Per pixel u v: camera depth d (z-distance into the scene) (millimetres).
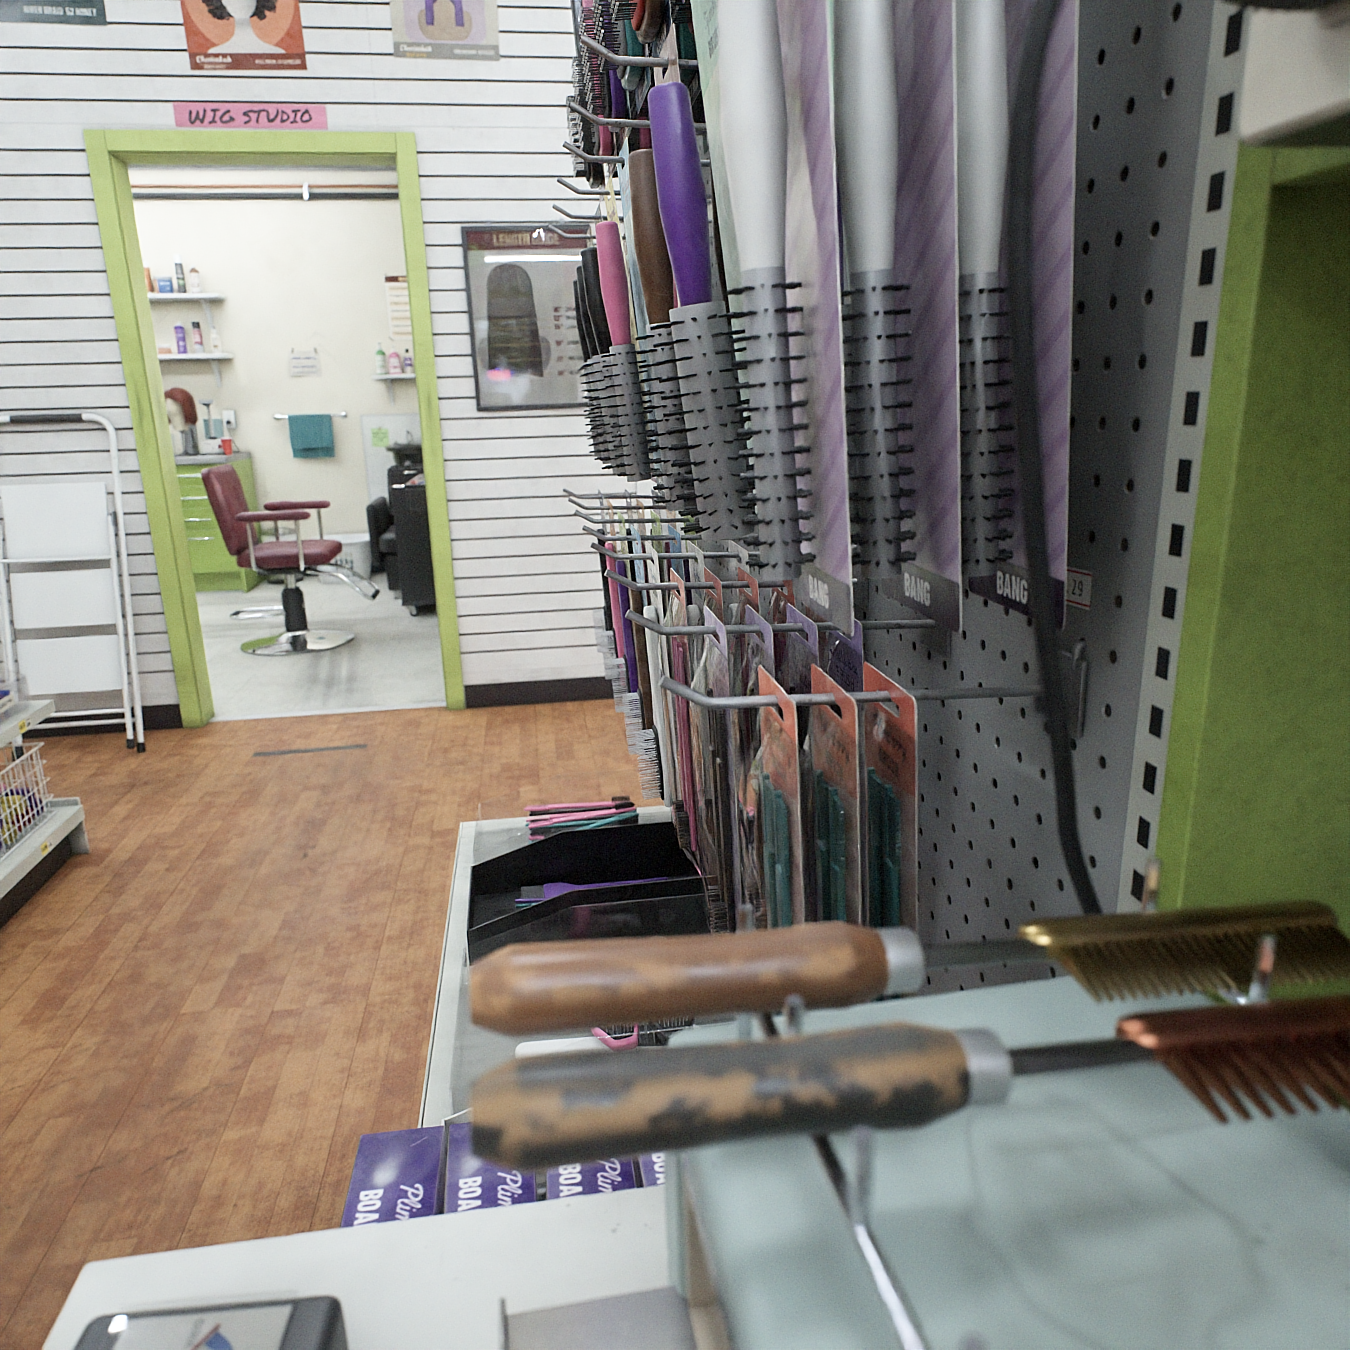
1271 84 251
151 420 3582
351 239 6761
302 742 3692
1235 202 324
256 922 2408
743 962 246
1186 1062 222
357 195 6640
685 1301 289
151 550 3710
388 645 5144
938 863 659
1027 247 232
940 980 669
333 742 3683
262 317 6808
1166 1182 229
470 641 3979
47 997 2122
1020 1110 253
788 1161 239
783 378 421
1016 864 549
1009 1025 287
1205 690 355
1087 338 448
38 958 2276
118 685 3601
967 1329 195
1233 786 367
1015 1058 220
